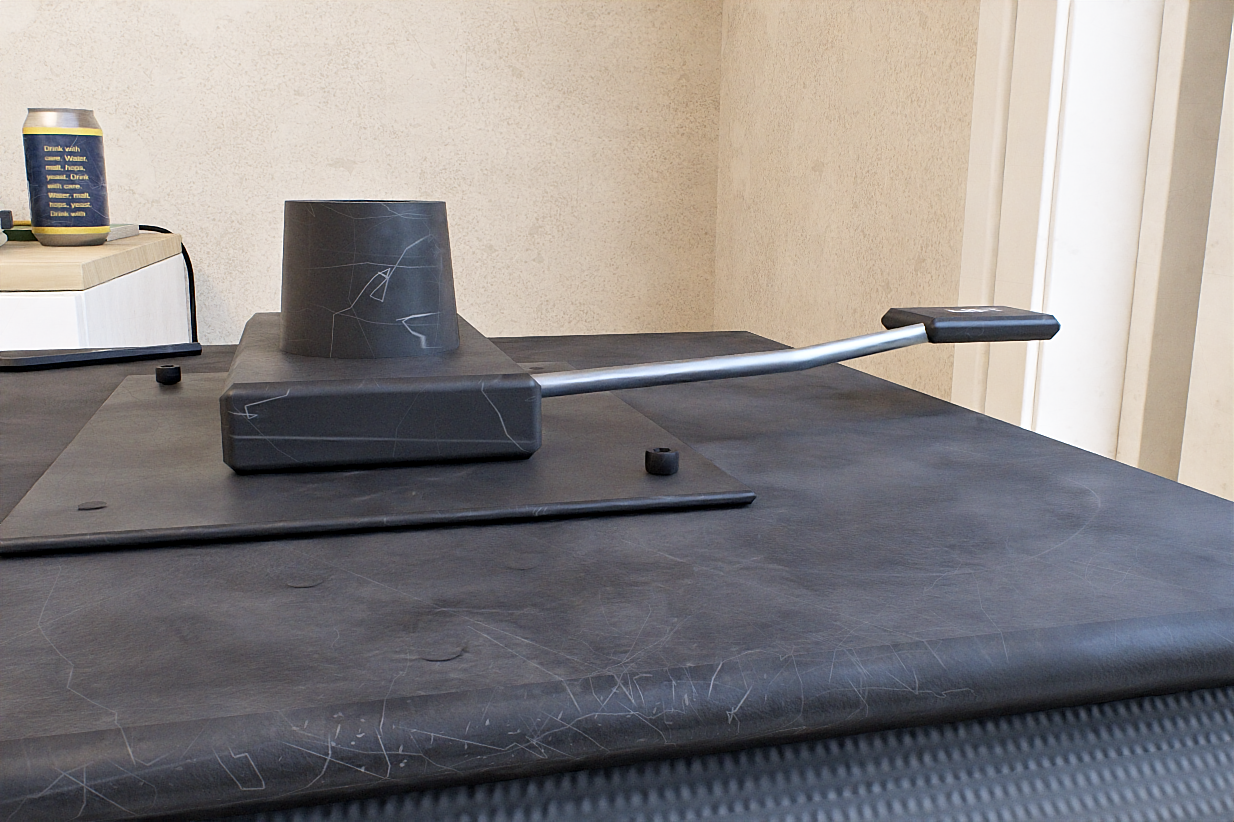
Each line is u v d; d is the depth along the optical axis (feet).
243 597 0.781
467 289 4.544
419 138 4.386
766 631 0.732
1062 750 0.764
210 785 0.589
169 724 0.602
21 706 0.618
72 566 0.838
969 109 2.639
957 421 1.376
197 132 4.225
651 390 1.554
